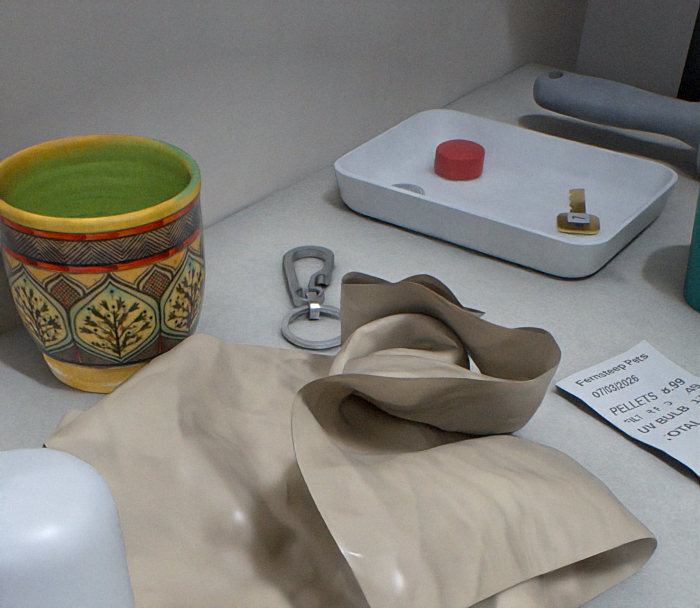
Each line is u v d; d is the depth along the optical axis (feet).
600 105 2.126
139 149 1.534
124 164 1.557
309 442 1.119
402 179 2.075
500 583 1.104
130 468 1.300
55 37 1.524
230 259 1.862
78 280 1.395
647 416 1.509
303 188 2.070
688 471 1.430
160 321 1.473
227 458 1.334
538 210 1.976
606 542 1.195
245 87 1.872
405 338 1.434
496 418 1.384
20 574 0.749
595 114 2.142
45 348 1.517
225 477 1.296
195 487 1.271
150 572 1.264
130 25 1.617
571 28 2.684
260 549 1.273
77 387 1.568
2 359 1.633
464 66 2.384
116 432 1.306
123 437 1.304
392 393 1.177
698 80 2.463
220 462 1.312
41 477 0.774
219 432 1.395
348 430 1.290
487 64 2.454
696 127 2.046
